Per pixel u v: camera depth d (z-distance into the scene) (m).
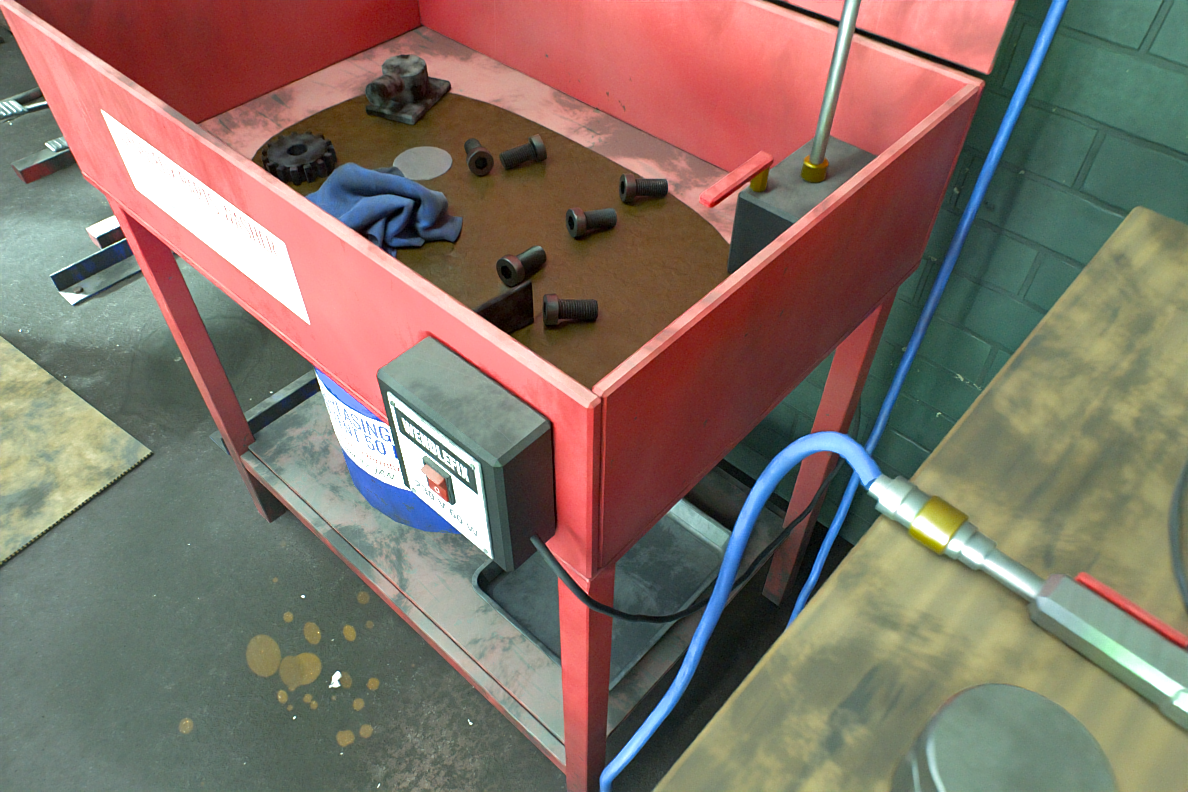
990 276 1.035
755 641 1.382
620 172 1.021
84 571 1.458
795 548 1.297
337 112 1.105
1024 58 0.873
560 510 0.623
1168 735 0.406
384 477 1.207
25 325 1.852
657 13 0.963
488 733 1.282
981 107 0.930
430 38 1.240
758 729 0.406
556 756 1.074
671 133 1.048
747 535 0.581
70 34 0.926
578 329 0.844
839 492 1.448
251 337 1.832
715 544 1.261
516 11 1.114
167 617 1.403
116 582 1.445
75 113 0.901
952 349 1.131
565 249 0.925
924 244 0.897
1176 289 0.616
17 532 1.496
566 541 0.646
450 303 0.571
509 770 1.247
